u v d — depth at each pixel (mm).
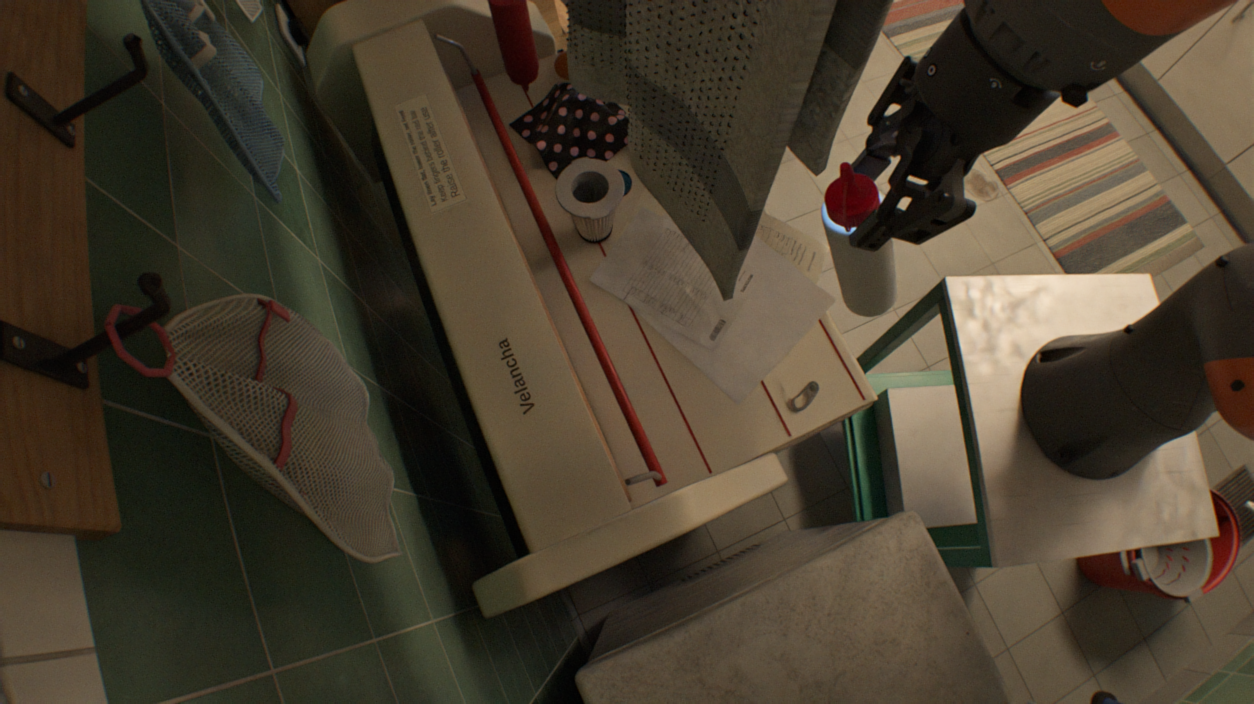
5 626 166
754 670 760
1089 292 980
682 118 323
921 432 1392
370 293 923
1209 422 1711
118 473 262
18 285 220
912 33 2203
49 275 242
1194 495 864
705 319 887
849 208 437
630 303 895
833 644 769
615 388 808
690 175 352
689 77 292
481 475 1194
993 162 2010
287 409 342
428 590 626
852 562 804
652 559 1607
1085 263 1885
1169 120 2045
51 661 178
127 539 250
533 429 673
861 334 1810
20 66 257
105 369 281
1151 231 1929
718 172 315
